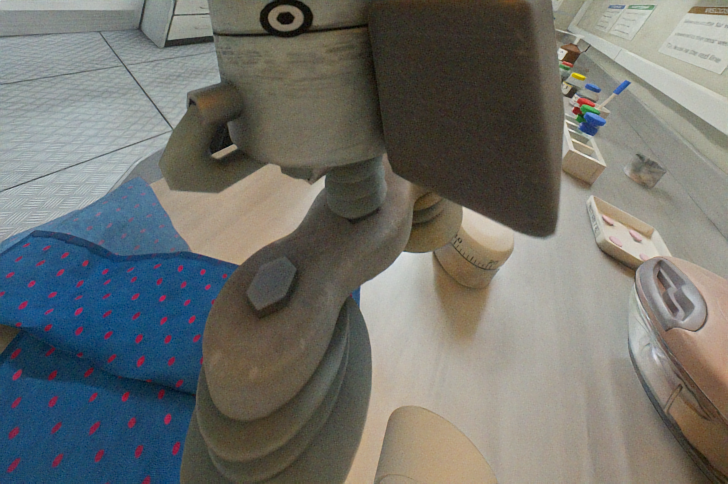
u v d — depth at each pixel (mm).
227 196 241
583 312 219
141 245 186
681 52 664
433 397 155
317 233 58
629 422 164
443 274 222
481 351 180
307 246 55
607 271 261
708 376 150
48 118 1031
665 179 457
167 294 163
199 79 1531
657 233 308
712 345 159
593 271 257
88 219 192
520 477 136
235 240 209
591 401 169
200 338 149
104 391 130
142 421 125
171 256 181
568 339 199
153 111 1201
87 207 202
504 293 219
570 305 222
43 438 116
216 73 1637
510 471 137
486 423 150
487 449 142
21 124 978
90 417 123
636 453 153
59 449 114
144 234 192
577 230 302
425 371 164
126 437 120
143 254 181
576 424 158
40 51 1425
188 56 1756
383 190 65
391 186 71
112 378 134
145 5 1923
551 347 191
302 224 61
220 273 182
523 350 186
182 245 190
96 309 149
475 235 216
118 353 138
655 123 590
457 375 166
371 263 53
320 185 277
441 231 74
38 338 137
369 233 57
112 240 186
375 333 176
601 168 385
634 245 298
